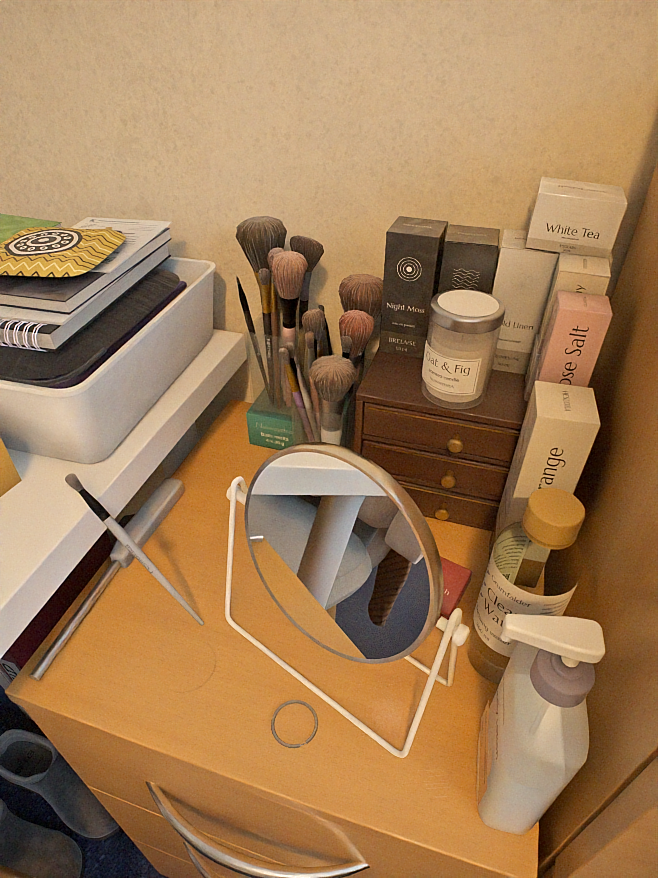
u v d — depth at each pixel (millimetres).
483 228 477
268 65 481
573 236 419
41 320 426
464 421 466
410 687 415
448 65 441
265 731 390
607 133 436
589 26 399
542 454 393
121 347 445
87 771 498
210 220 591
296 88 486
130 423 487
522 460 406
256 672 425
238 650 439
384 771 369
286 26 458
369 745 383
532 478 409
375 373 508
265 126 514
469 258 456
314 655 436
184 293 526
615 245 485
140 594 480
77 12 500
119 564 493
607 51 405
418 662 427
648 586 279
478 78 440
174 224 607
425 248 462
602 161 449
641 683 262
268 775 367
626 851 261
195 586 487
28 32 524
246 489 401
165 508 544
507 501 449
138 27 493
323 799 356
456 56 436
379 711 401
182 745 382
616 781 266
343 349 503
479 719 396
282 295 509
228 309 655
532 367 457
